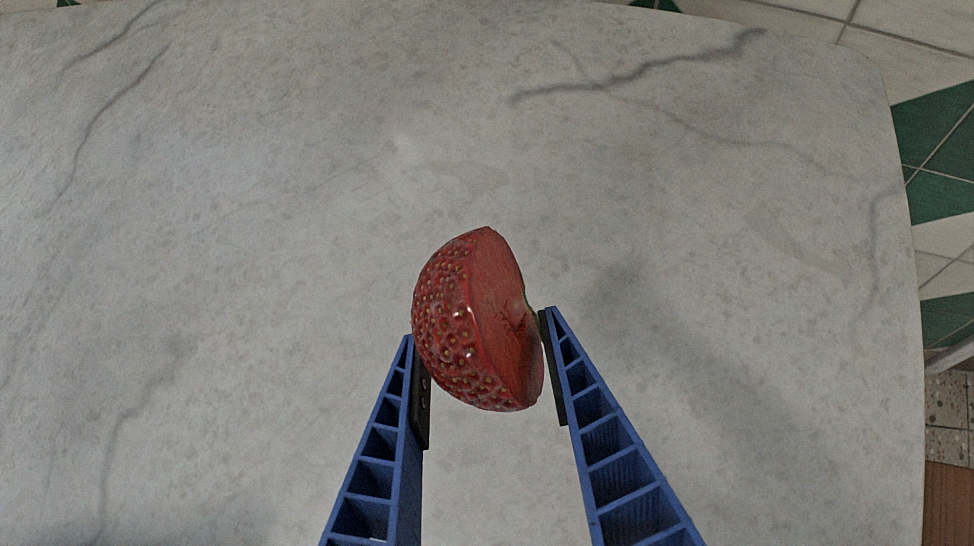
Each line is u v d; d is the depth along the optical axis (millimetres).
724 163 263
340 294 252
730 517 203
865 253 239
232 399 237
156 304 259
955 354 810
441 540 209
